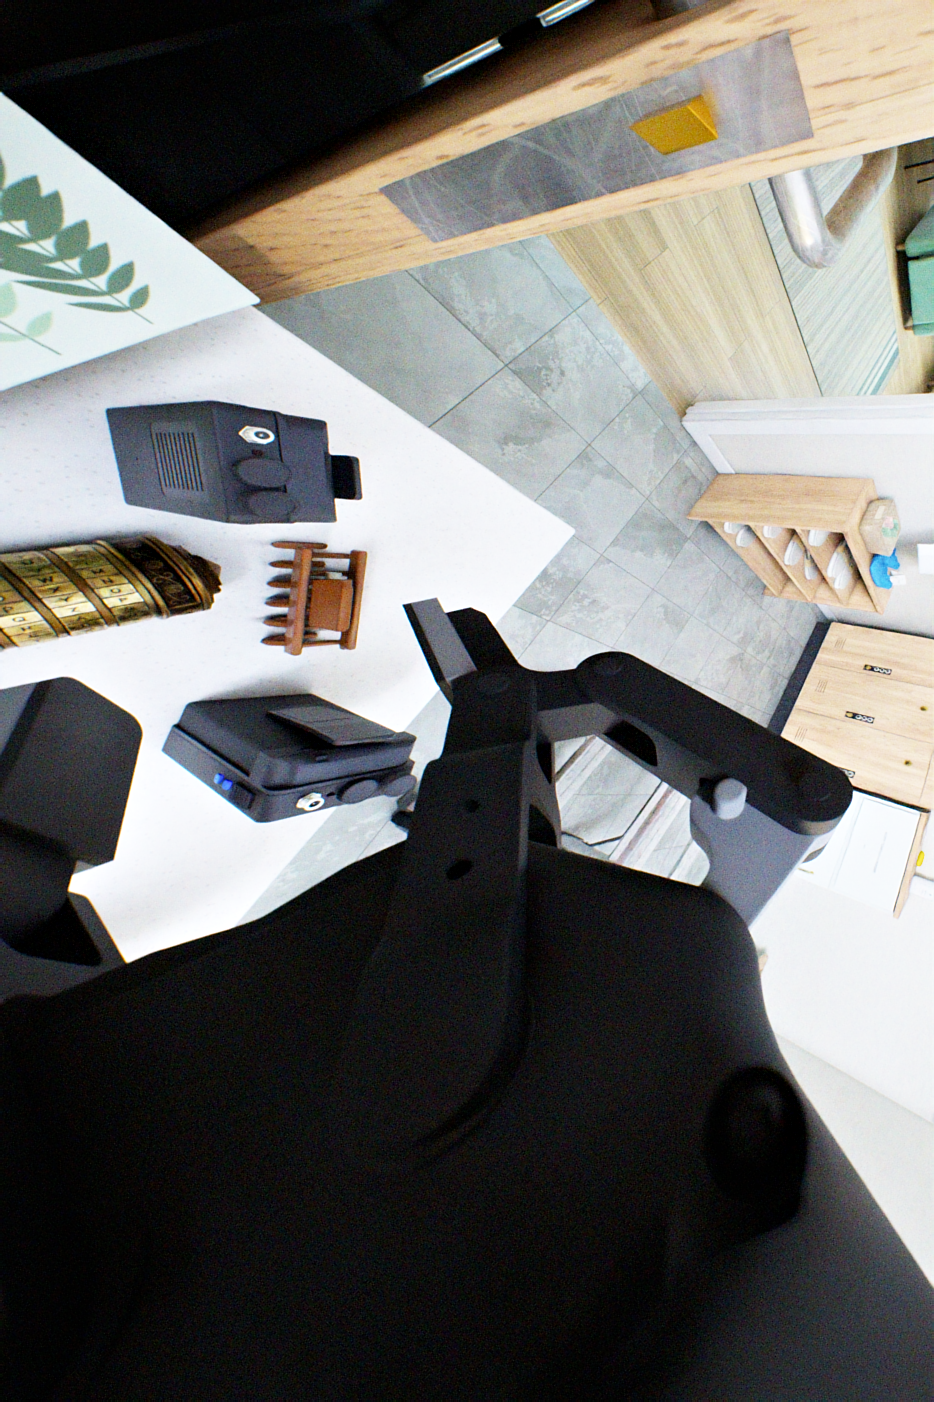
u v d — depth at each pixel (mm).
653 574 1697
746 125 139
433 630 99
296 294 280
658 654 1822
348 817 1009
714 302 1669
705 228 1553
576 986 50
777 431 1545
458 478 342
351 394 280
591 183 168
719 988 51
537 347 1148
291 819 299
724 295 1708
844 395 2857
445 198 190
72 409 201
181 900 263
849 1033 2291
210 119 667
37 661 207
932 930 2445
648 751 96
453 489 340
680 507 1748
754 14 117
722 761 76
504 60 393
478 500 358
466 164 174
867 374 3120
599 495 1409
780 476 1784
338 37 756
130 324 138
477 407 1058
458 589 359
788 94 130
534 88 149
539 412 1188
